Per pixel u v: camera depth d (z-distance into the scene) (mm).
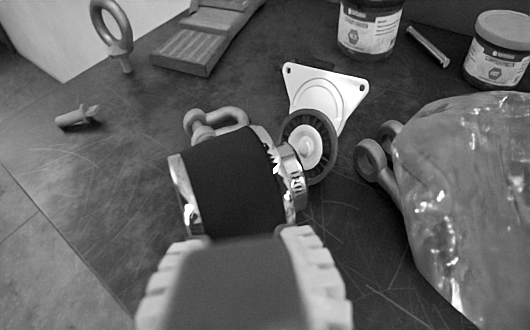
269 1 580
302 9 548
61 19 1467
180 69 425
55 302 1108
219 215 167
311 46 458
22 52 2340
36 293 1134
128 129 352
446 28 467
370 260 235
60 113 379
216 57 431
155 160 317
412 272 227
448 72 395
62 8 1387
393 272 228
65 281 1159
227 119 355
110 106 384
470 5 433
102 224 268
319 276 106
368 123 338
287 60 435
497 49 335
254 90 391
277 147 224
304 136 266
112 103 388
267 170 183
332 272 108
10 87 2093
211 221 165
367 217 260
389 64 415
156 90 402
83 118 351
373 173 269
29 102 1961
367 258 236
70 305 1099
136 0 975
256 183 178
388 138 303
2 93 2048
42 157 329
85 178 305
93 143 339
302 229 142
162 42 491
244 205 173
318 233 252
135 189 293
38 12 1620
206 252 53
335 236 250
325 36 477
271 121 349
